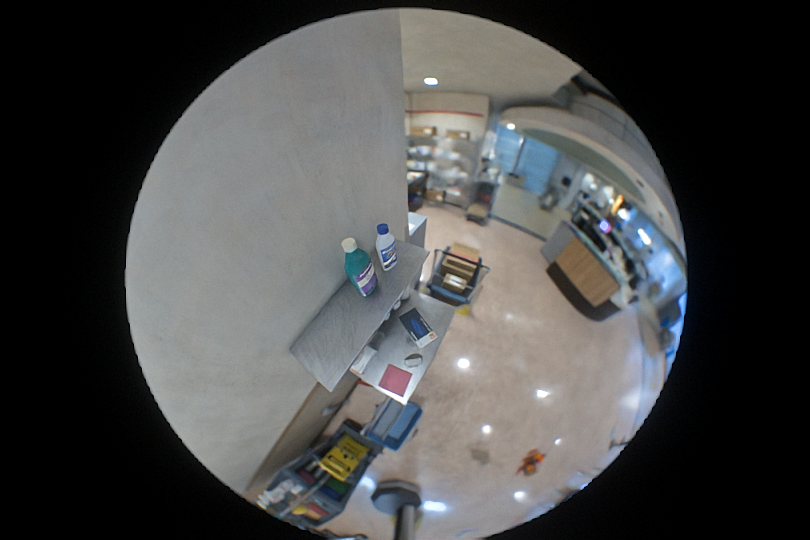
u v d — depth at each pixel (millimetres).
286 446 458
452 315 974
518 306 1889
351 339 474
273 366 374
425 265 2386
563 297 1892
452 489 516
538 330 1637
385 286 597
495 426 1007
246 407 242
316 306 513
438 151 2255
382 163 474
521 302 1922
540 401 1058
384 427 986
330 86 143
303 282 420
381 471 744
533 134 1837
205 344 144
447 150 2454
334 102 189
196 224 98
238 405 210
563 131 648
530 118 875
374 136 366
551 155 3194
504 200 3955
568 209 4145
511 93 761
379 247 521
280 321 376
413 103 1783
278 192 237
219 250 163
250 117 78
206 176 78
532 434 804
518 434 865
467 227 2978
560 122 544
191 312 114
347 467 472
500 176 3013
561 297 1897
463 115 1672
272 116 113
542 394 1107
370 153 401
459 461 791
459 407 1219
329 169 320
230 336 217
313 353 439
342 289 594
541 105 700
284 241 311
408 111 1923
